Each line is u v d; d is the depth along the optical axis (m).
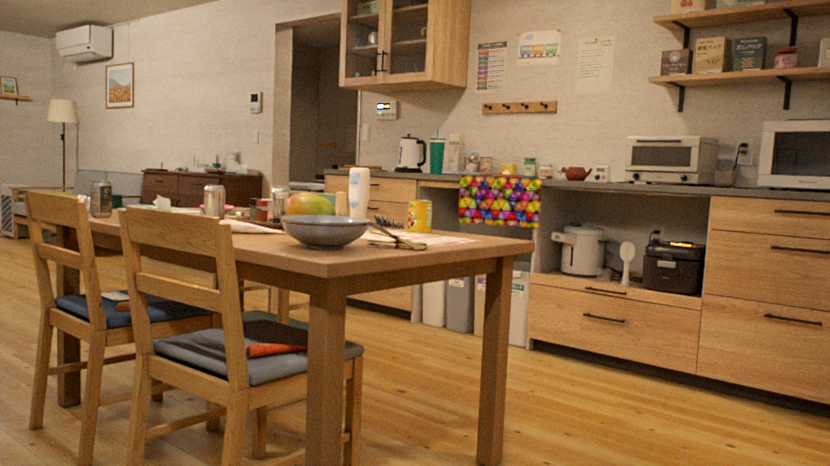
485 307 2.019
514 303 3.497
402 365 3.075
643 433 2.375
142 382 1.697
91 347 1.916
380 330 3.723
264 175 5.480
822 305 2.555
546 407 2.599
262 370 1.516
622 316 3.076
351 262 1.424
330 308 1.452
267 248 1.563
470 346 3.463
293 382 1.593
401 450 2.142
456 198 4.139
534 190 3.324
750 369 2.732
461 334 3.712
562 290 3.269
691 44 3.252
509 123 3.941
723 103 3.170
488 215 3.511
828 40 2.736
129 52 6.832
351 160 7.570
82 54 7.049
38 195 2.028
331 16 4.955
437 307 3.848
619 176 3.519
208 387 1.544
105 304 2.121
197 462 1.994
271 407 2.444
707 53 3.066
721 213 2.776
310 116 7.801
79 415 2.315
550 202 3.455
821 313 2.559
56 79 8.007
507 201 3.427
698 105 3.244
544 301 3.337
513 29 3.894
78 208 1.839
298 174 7.748
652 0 3.364
